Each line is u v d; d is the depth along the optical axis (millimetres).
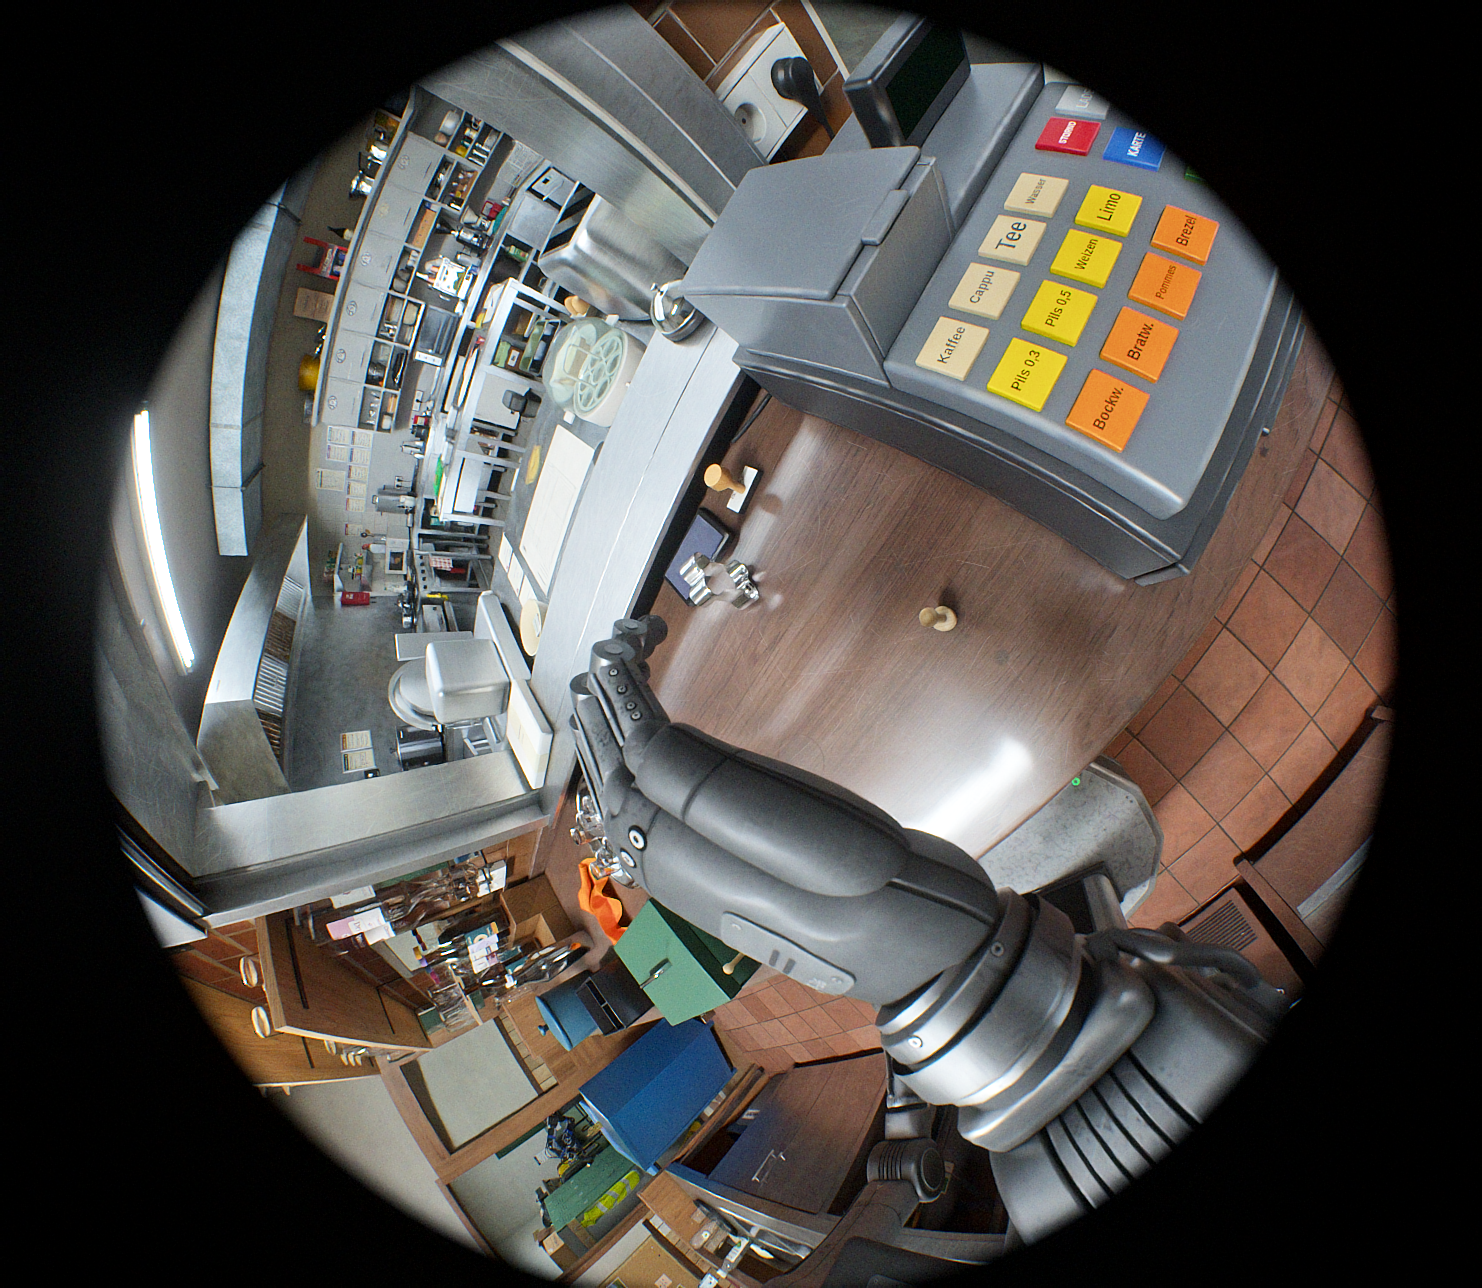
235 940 246
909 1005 64
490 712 737
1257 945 315
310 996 289
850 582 347
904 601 316
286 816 334
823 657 369
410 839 482
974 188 120
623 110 125
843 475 341
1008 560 259
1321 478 317
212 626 1216
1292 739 425
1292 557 414
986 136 96
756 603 415
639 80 93
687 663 487
